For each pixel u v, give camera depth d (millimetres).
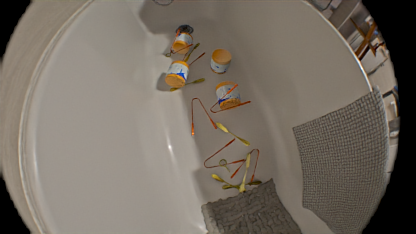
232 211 353
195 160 418
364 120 73
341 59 109
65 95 98
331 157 174
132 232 120
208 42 571
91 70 157
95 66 169
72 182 76
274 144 418
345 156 126
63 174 68
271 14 254
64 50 86
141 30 486
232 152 423
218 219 342
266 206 341
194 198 378
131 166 216
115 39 247
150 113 399
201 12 595
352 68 86
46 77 62
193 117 461
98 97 173
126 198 159
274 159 407
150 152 319
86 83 144
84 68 138
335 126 164
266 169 400
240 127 448
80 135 117
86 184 97
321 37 138
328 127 187
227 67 473
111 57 227
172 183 366
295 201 282
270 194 364
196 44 561
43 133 56
